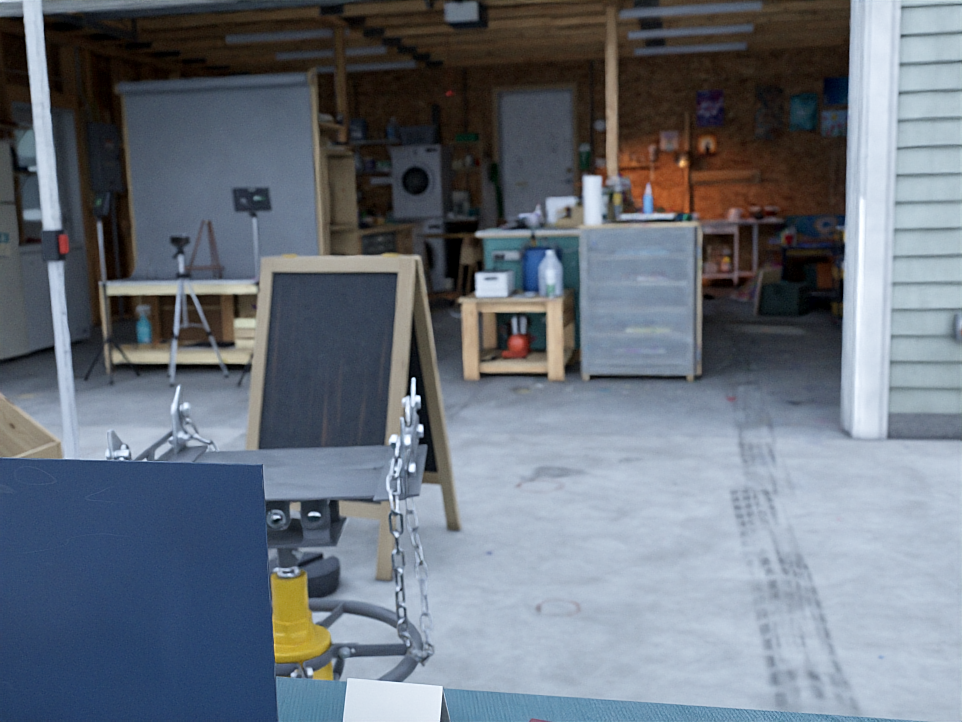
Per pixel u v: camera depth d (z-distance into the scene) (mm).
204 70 12094
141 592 605
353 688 665
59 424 5339
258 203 6326
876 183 4345
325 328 3150
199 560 594
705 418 5047
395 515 1154
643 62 12128
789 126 11917
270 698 599
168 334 7521
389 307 3069
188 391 6202
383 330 3069
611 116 8804
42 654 626
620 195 6549
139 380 6655
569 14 9623
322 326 3155
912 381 4469
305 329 3178
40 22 2530
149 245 7246
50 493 607
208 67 12345
